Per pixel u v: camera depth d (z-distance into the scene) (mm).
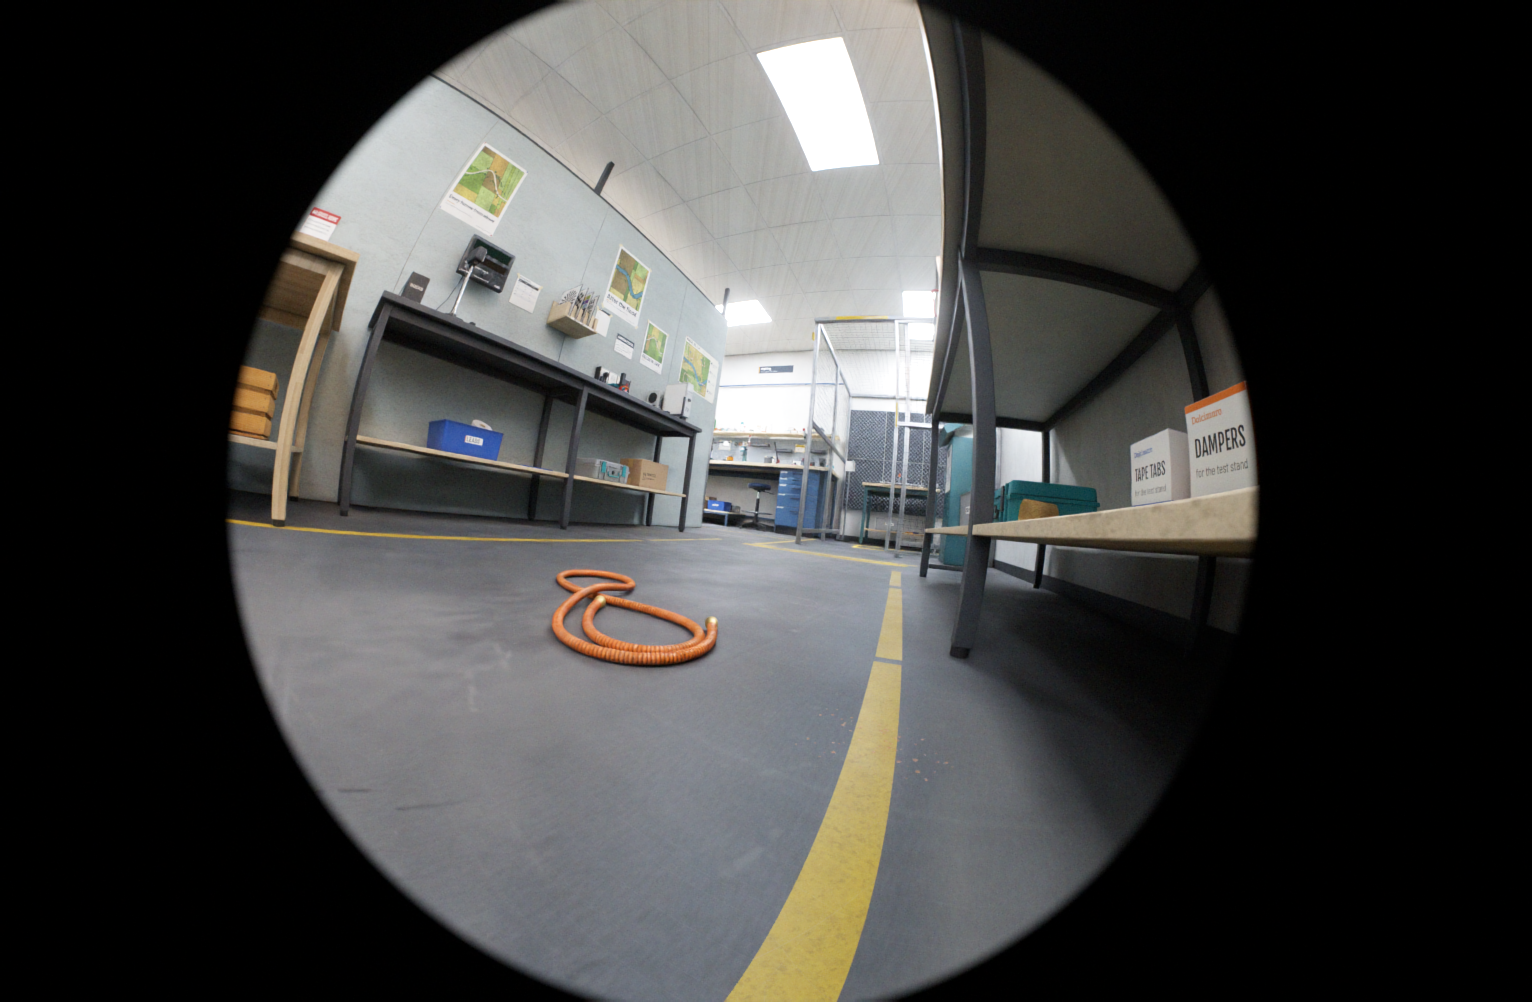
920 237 2619
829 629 716
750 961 75
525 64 892
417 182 874
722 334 4045
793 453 5582
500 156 1249
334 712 128
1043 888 73
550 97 1278
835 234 2885
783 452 5681
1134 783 116
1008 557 2113
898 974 53
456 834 105
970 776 225
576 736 260
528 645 419
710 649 543
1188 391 391
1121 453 787
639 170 2225
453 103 747
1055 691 359
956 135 324
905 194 2151
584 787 198
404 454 1280
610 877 122
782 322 4854
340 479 920
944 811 186
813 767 265
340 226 591
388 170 673
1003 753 248
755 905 116
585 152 1936
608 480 2257
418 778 131
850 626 748
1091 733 228
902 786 228
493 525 1489
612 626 572
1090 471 1032
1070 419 1225
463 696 255
